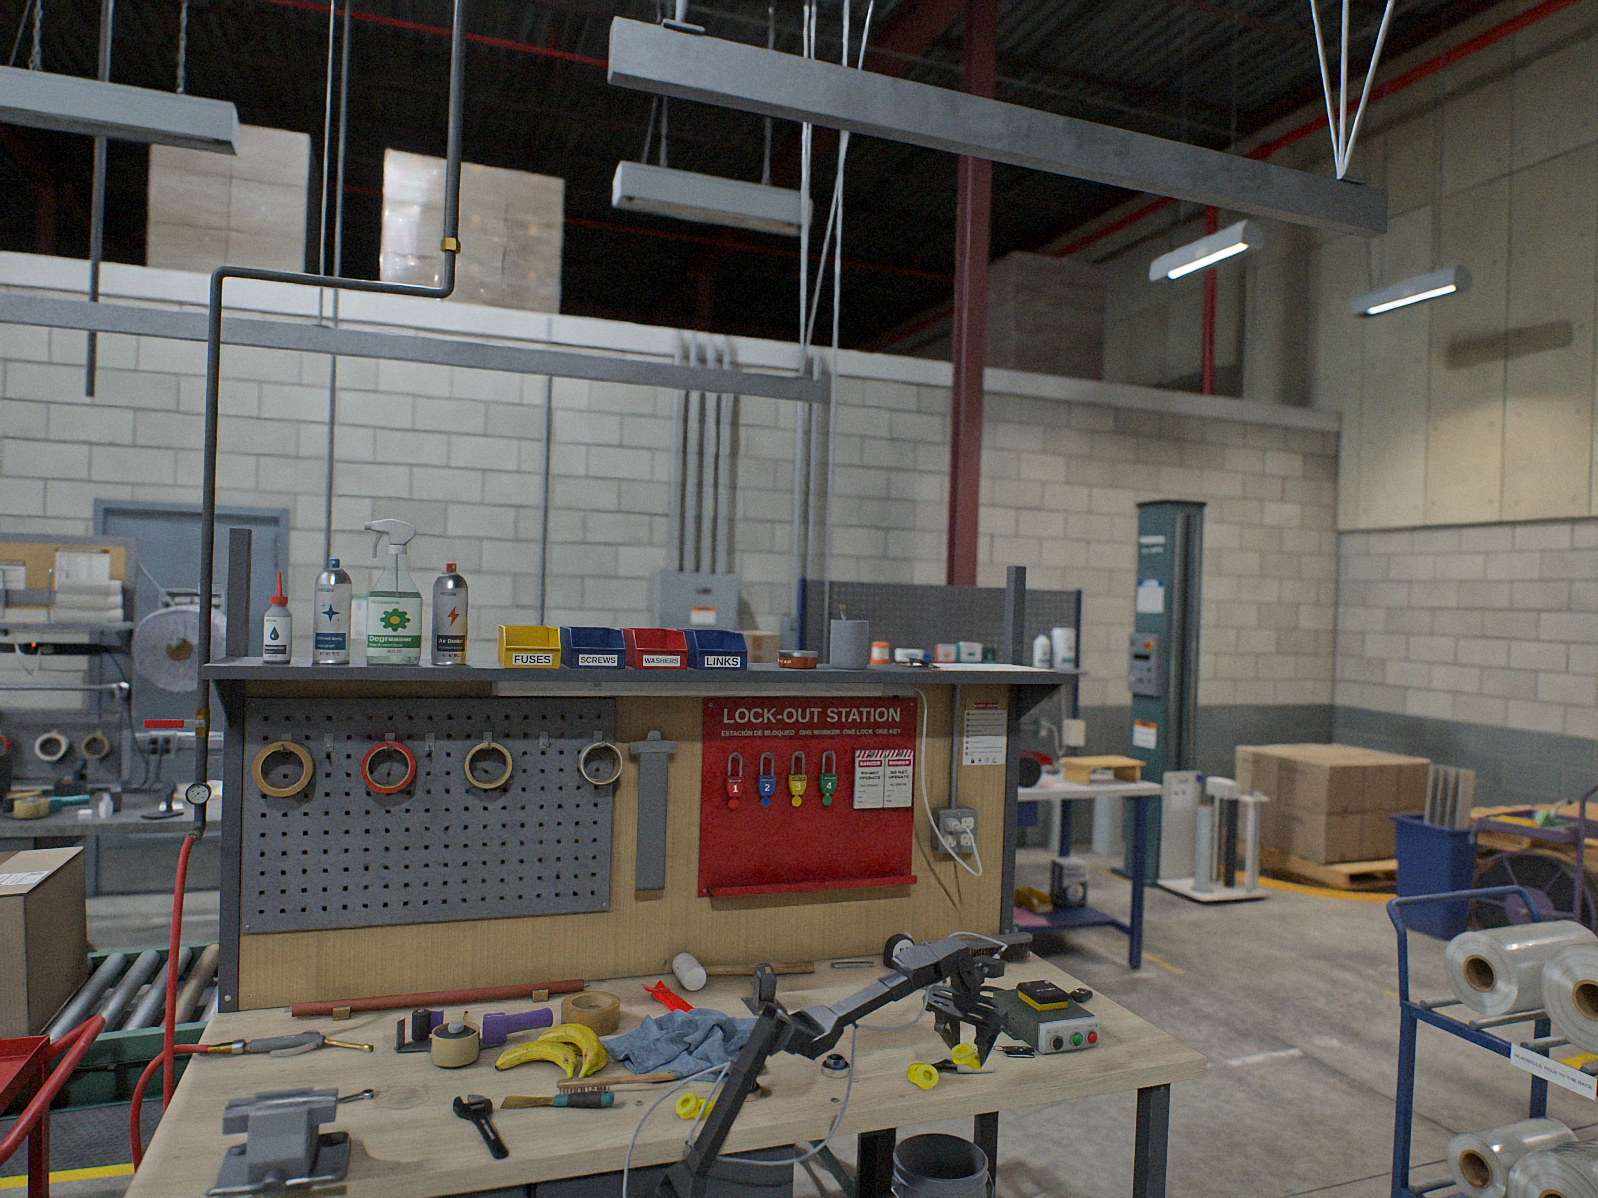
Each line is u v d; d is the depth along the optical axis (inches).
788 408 273.92
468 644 247.61
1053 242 499.40
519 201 271.82
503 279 270.75
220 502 228.89
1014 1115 142.12
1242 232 235.63
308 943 82.75
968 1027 83.47
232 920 80.69
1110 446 308.59
